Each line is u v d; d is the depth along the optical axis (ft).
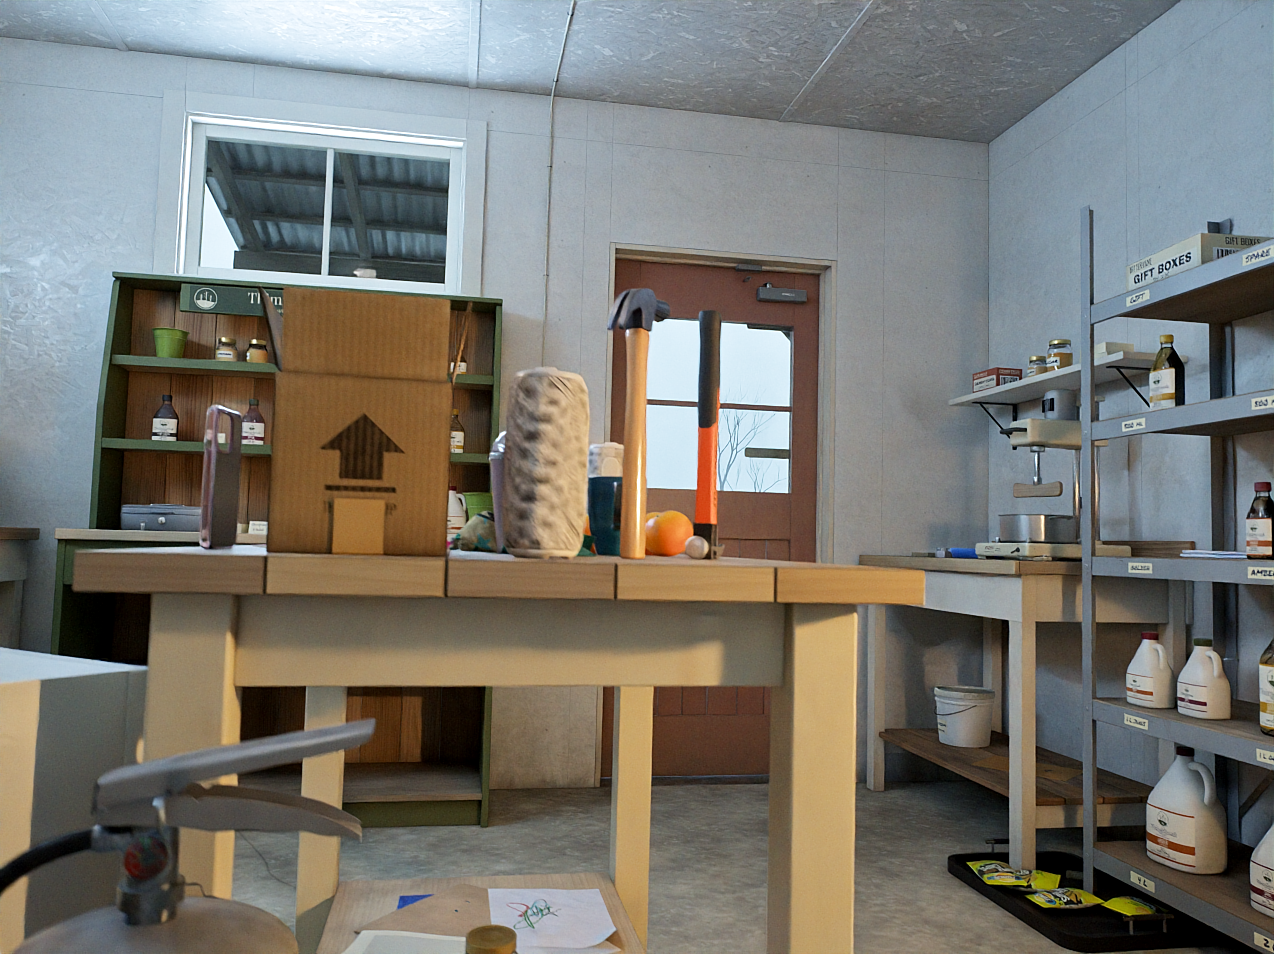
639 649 3.263
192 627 2.941
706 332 4.327
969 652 12.911
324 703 6.203
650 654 3.269
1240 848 8.501
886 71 11.494
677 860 9.225
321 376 3.171
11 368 11.015
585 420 3.392
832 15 10.319
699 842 9.803
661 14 10.388
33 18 10.797
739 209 12.713
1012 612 9.193
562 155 12.329
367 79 11.944
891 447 12.892
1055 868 9.164
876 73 11.549
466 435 11.841
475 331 11.939
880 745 12.118
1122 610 9.318
